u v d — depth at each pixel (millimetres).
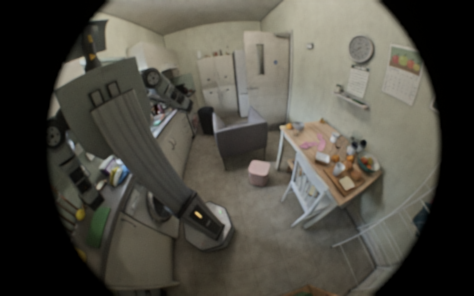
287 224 1076
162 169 348
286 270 688
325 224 972
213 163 1945
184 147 1912
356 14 350
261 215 1205
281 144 1400
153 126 1301
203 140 2530
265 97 2079
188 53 2379
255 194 1436
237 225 1132
